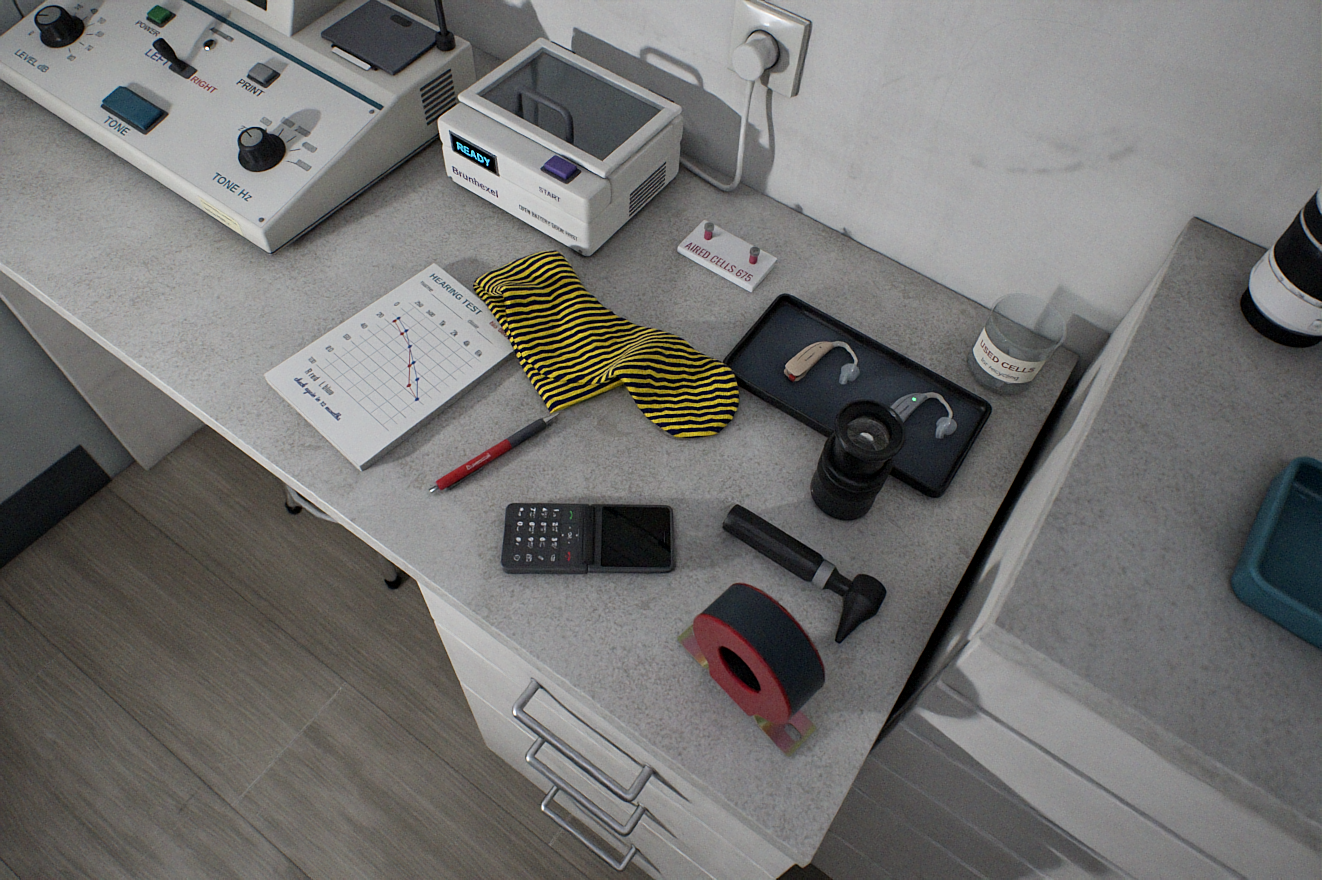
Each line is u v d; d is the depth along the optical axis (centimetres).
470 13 112.9
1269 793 49.4
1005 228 88.5
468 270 94.1
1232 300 71.2
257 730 137.9
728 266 95.7
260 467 163.9
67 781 131.9
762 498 80.9
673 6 93.8
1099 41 71.7
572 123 90.8
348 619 148.9
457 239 96.5
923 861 94.9
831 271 97.8
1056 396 90.1
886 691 71.6
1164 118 72.8
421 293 90.4
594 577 75.4
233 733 137.4
